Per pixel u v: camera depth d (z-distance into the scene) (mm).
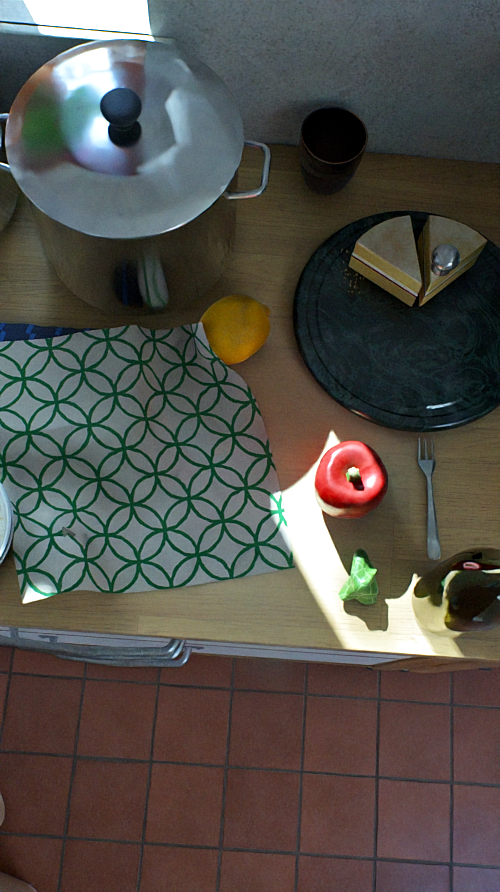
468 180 1095
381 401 980
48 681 1755
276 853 1681
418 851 1690
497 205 1086
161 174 819
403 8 876
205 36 932
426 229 991
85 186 814
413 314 1011
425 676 1789
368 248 967
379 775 1729
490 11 872
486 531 962
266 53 951
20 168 828
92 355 955
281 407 995
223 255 972
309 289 1017
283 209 1071
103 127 826
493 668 1800
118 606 920
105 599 922
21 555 888
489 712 1774
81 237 835
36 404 939
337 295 1014
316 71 972
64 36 930
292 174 1087
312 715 1757
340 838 1691
